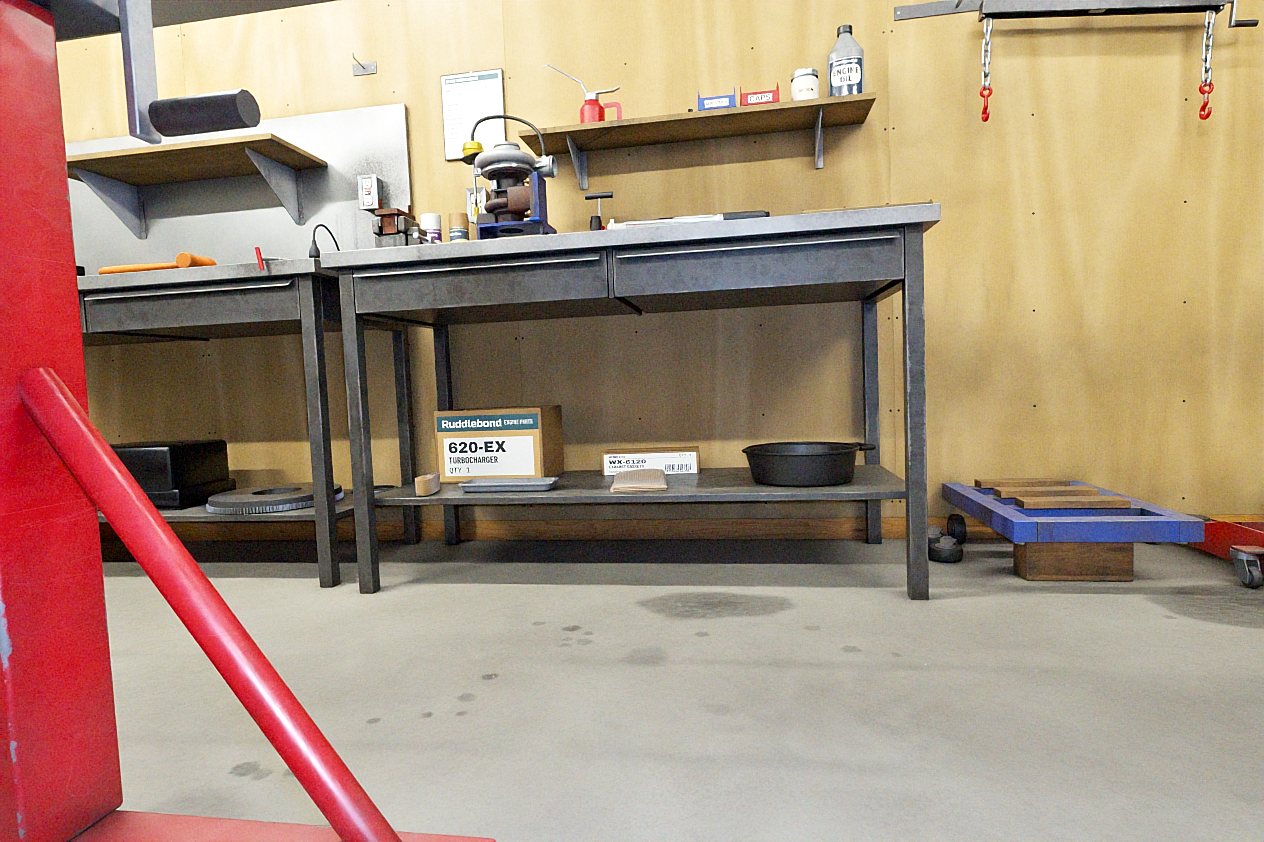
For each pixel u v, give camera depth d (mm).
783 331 2232
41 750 555
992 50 2075
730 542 2259
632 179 2282
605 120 2284
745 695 1172
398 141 2386
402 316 1987
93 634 602
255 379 2564
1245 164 1984
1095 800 853
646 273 1672
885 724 1057
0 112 539
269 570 2148
